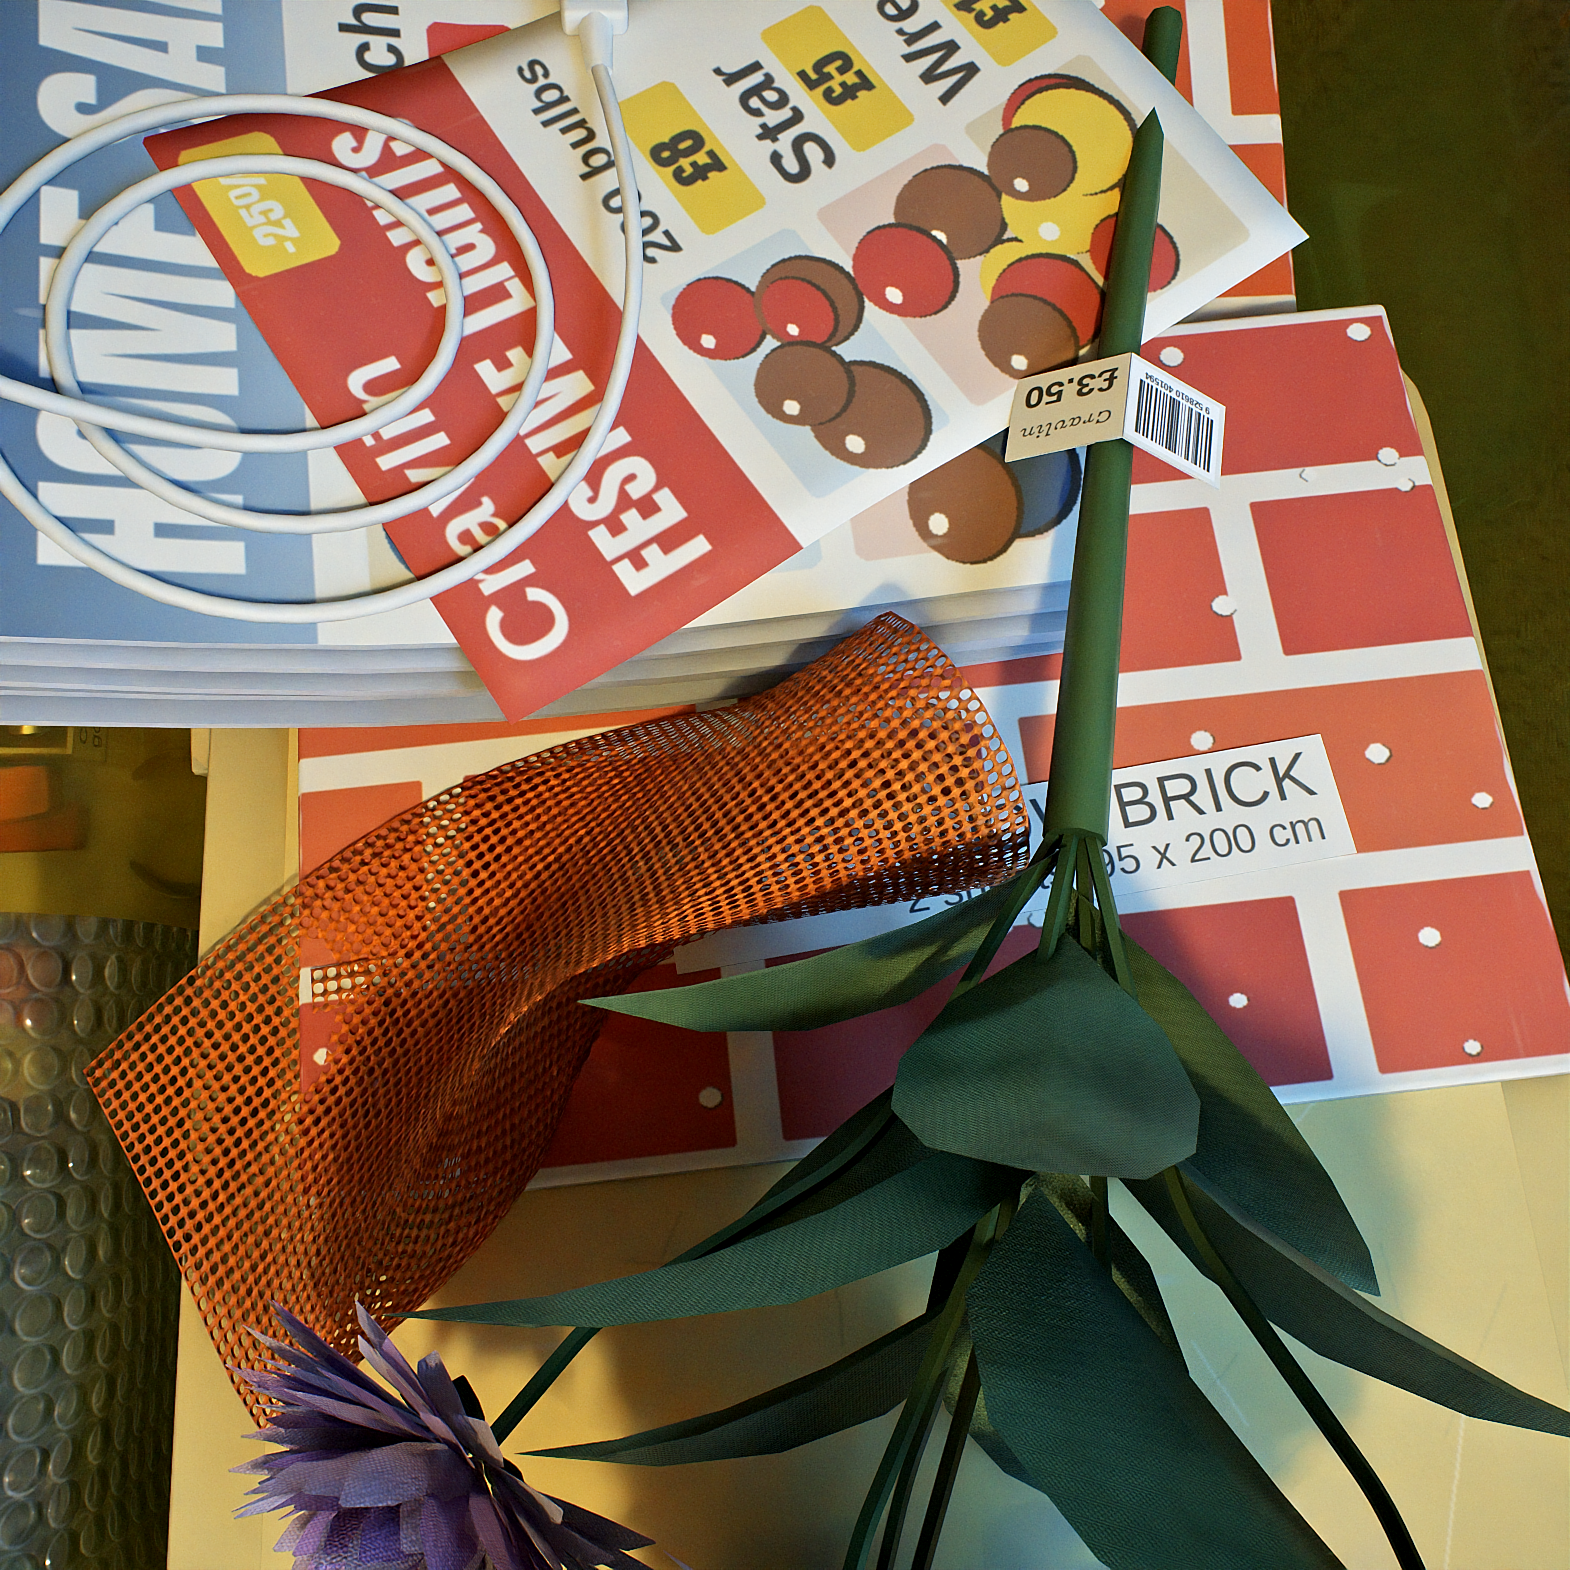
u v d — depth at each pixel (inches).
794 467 12.44
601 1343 11.83
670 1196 12.18
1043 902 12.61
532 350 12.66
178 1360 11.84
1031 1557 11.33
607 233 13.12
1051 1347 8.37
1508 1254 11.99
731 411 12.64
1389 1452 11.54
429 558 11.84
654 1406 11.69
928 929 10.61
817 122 13.61
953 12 13.97
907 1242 8.30
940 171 13.47
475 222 12.93
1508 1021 12.30
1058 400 12.45
